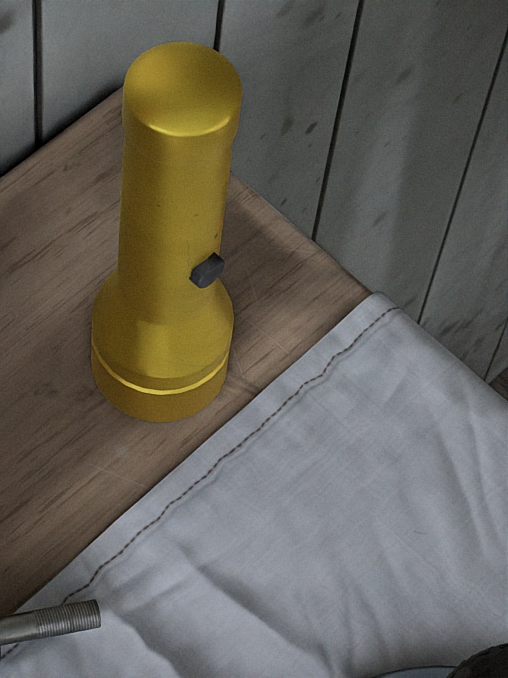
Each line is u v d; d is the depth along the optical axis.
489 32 1.073
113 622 0.655
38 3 0.687
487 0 1.034
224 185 0.597
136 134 0.562
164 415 0.690
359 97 0.989
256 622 0.660
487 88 1.139
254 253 0.732
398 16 0.953
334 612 0.664
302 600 0.665
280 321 0.719
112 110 0.759
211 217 0.601
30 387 0.697
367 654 0.657
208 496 0.681
